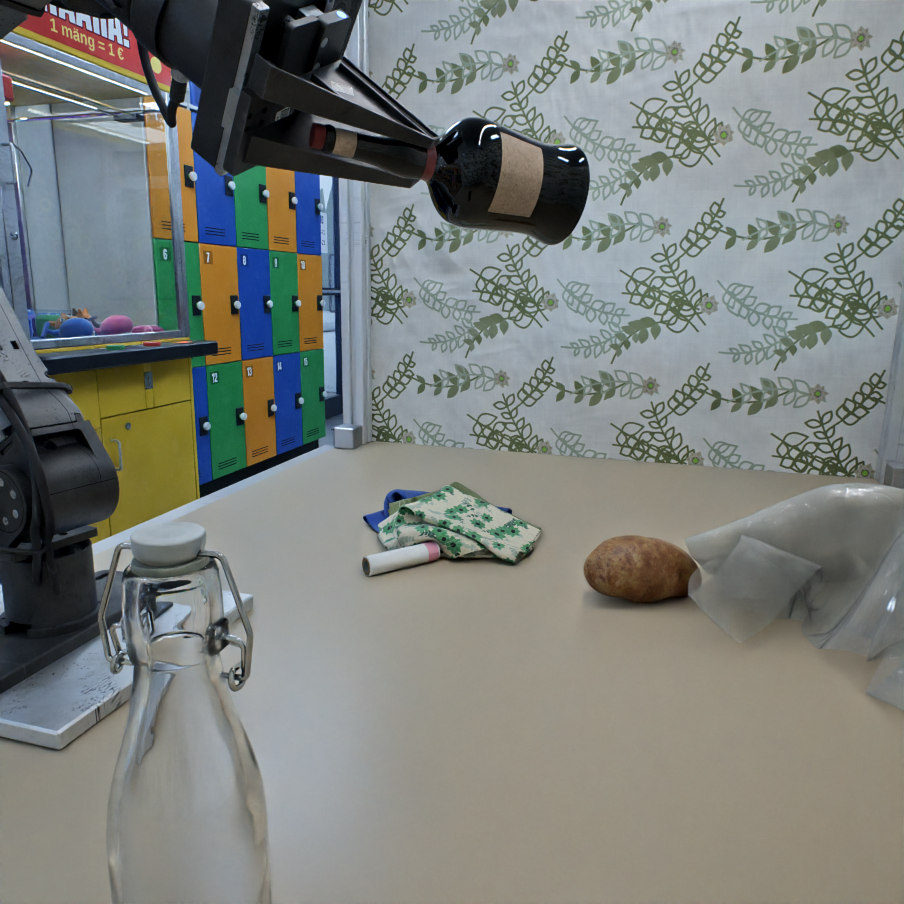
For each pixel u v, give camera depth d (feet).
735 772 1.385
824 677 1.735
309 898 1.084
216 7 1.240
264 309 12.793
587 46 3.615
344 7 1.462
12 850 1.168
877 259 3.445
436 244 4.028
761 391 3.705
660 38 3.517
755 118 3.471
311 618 2.006
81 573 1.763
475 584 2.255
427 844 1.193
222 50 1.215
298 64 1.292
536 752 1.436
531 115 3.754
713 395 3.775
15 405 1.590
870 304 3.490
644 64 3.559
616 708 1.592
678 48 3.504
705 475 3.659
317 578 2.284
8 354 1.698
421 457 3.962
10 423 1.610
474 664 1.771
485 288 4.000
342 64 1.352
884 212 3.399
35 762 1.384
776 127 3.454
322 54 1.315
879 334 3.504
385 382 4.278
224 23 1.183
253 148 1.312
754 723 1.544
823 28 3.323
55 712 1.472
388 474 3.586
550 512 3.005
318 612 2.043
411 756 1.418
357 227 4.002
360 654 1.812
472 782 1.345
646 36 3.532
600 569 2.085
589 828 1.234
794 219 3.509
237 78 1.235
